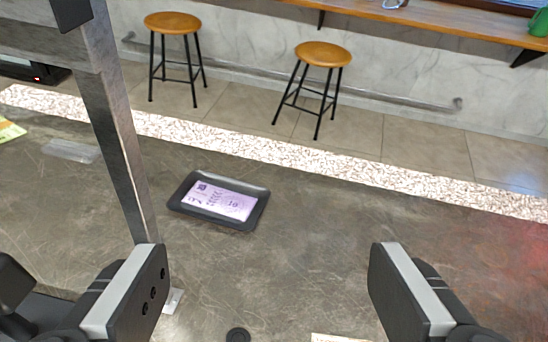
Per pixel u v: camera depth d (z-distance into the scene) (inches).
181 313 21.01
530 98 89.15
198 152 31.51
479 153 92.64
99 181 27.72
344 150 86.99
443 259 26.09
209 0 87.49
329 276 23.97
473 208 30.38
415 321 2.98
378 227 27.61
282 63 96.67
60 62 7.61
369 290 4.34
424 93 94.43
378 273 3.99
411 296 3.16
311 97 102.91
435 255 26.28
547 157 94.90
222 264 23.69
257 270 23.66
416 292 3.21
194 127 34.03
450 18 74.92
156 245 4.02
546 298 24.68
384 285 3.78
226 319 21.06
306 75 93.83
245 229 25.37
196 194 27.56
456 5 82.35
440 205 30.18
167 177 28.87
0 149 28.97
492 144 96.39
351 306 22.58
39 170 27.82
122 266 3.61
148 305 3.62
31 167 27.95
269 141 33.81
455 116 97.82
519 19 80.07
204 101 95.39
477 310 23.40
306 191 29.55
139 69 103.48
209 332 20.40
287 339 20.62
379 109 101.05
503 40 70.38
